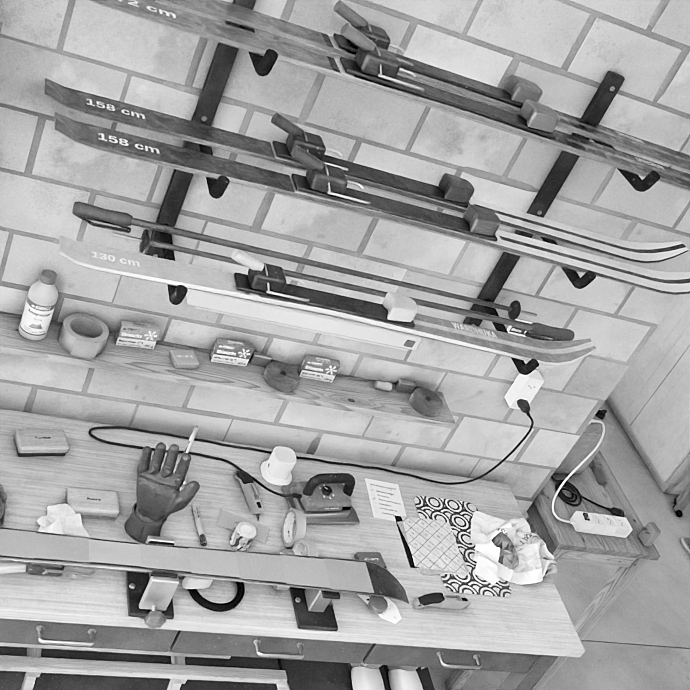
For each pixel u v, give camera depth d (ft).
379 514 8.903
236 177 6.389
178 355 7.941
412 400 8.779
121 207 7.278
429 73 6.716
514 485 10.208
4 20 6.285
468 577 8.696
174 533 7.777
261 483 8.506
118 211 7.098
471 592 8.560
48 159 6.927
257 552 7.435
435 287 8.367
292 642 7.773
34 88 6.595
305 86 6.992
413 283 8.291
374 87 6.197
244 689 9.441
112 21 6.430
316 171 6.543
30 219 7.184
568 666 12.446
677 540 15.599
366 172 7.183
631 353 9.362
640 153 7.421
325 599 7.579
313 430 9.116
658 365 16.917
